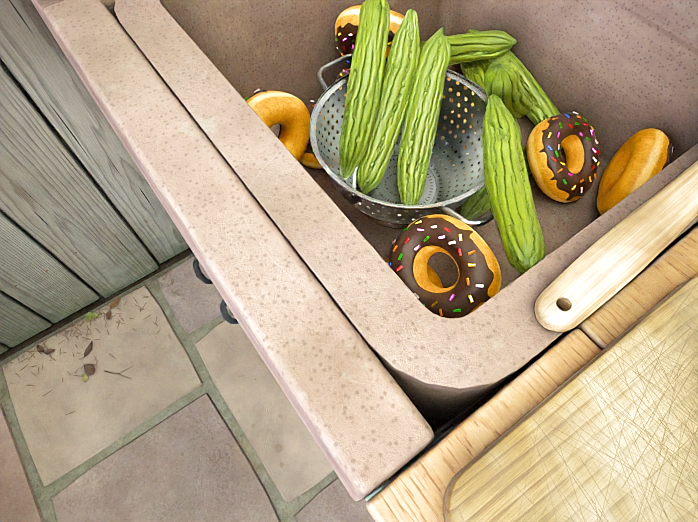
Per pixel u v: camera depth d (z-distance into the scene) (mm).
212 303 1239
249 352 1174
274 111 461
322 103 475
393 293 267
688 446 213
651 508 200
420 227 402
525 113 546
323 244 283
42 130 803
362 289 268
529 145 518
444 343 253
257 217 292
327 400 237
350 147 478
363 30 459
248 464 1045
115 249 1122
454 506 200
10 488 1018
